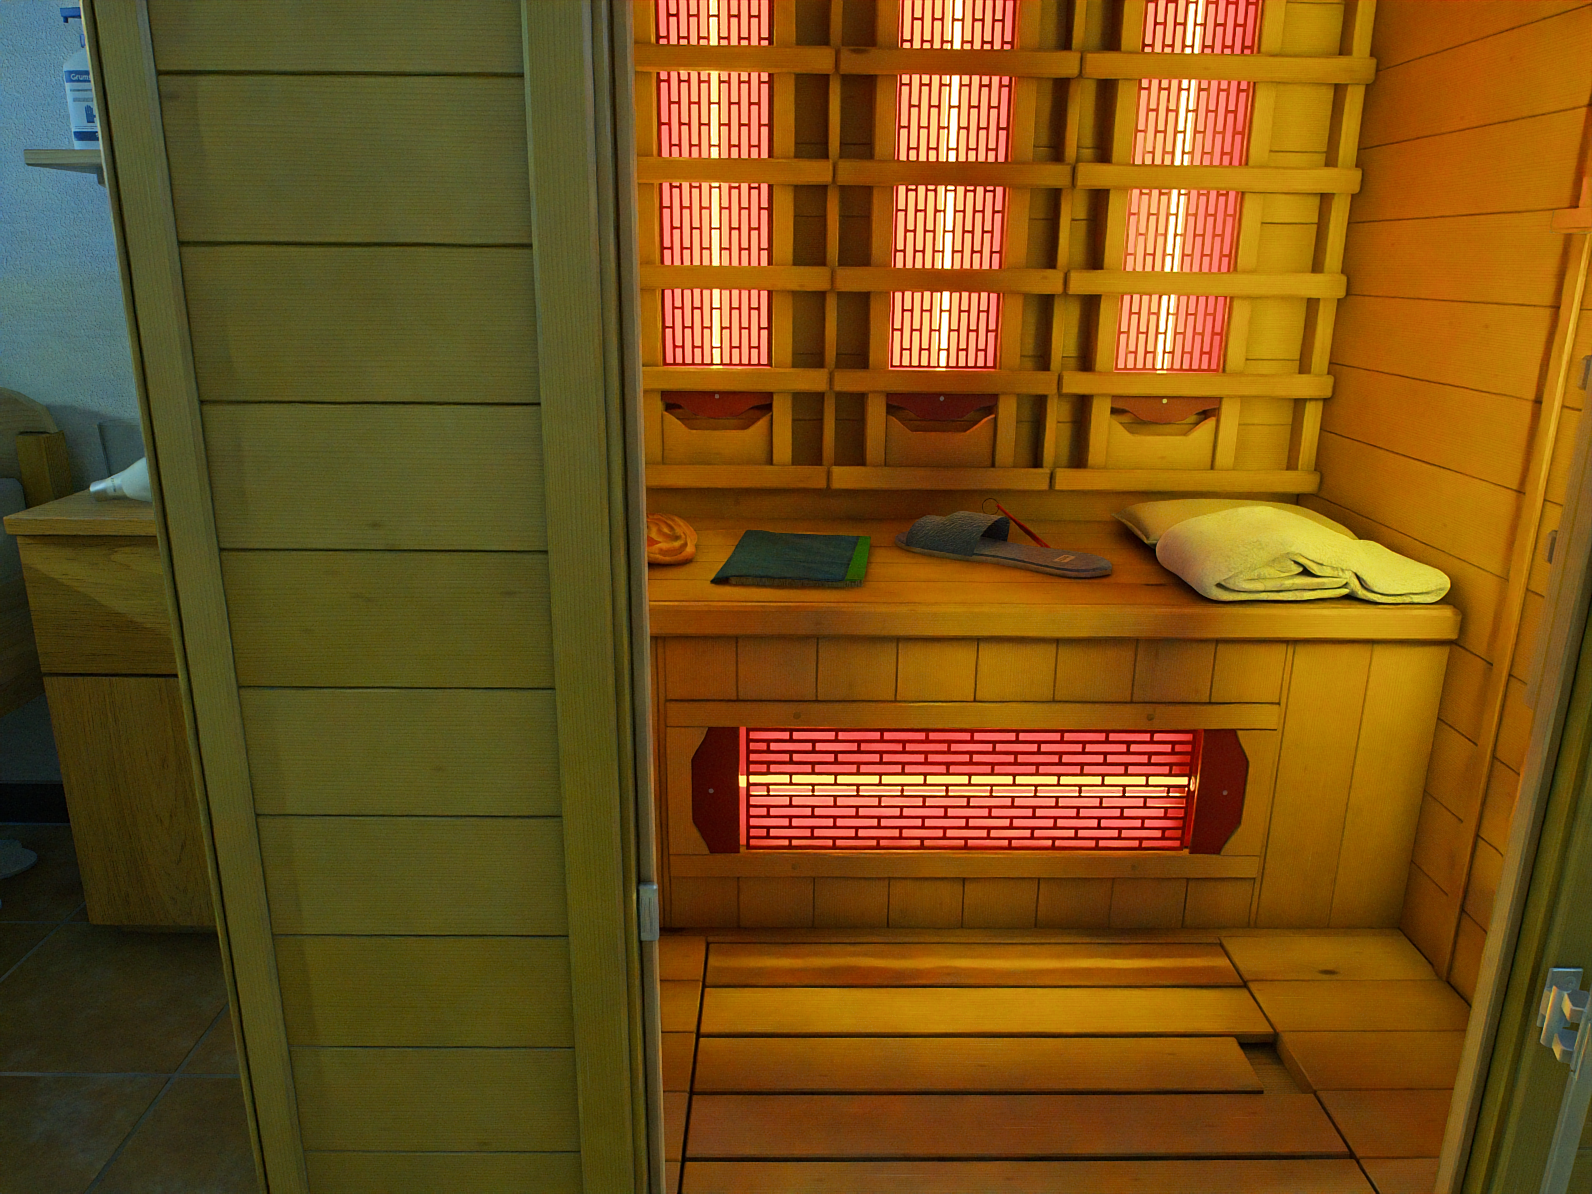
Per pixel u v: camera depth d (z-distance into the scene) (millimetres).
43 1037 1363
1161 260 1550
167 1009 1418
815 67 1449
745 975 1295
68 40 1549
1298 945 1361
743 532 1589
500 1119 848
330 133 654
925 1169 1019
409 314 683
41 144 1586
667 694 1298
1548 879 800
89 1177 1156
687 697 1299
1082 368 1630
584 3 627
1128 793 1400
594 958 796
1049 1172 1016
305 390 695
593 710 744
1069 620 1258
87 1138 1207
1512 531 1185
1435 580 1280
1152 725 1310
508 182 663
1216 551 1282
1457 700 1281
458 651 744
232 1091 1280
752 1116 1080
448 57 644
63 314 1651
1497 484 1213
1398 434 1409
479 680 750
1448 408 1302
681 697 1299
